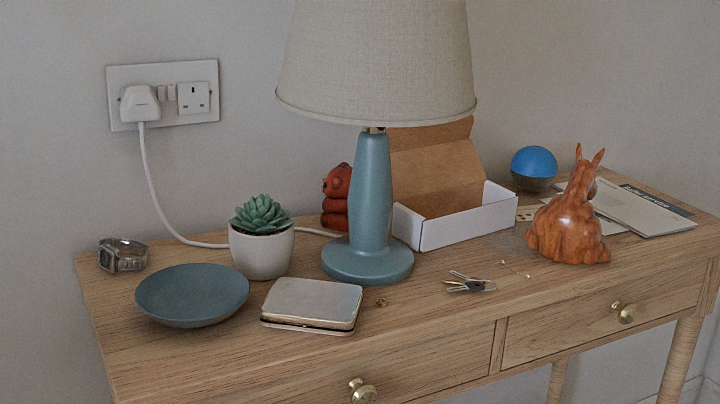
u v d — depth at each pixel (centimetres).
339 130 104.6
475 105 79.1
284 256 85.3
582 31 120.0
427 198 101.0
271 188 102.8
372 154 83.4
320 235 98.8
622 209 110.6
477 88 113.9
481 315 82.8
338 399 80.0
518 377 148.5
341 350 74.4
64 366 97.7
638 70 130.4
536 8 113.4
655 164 143.4
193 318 76.7
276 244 83.7
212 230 100.8
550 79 120.7
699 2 131.5
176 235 93.1
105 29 83.6
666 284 103.4
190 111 91.7
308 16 73.0
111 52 85.0
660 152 142.7
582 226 90.7
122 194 92.4
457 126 105.3
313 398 78.1
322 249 91.7
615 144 135.1
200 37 89.5
